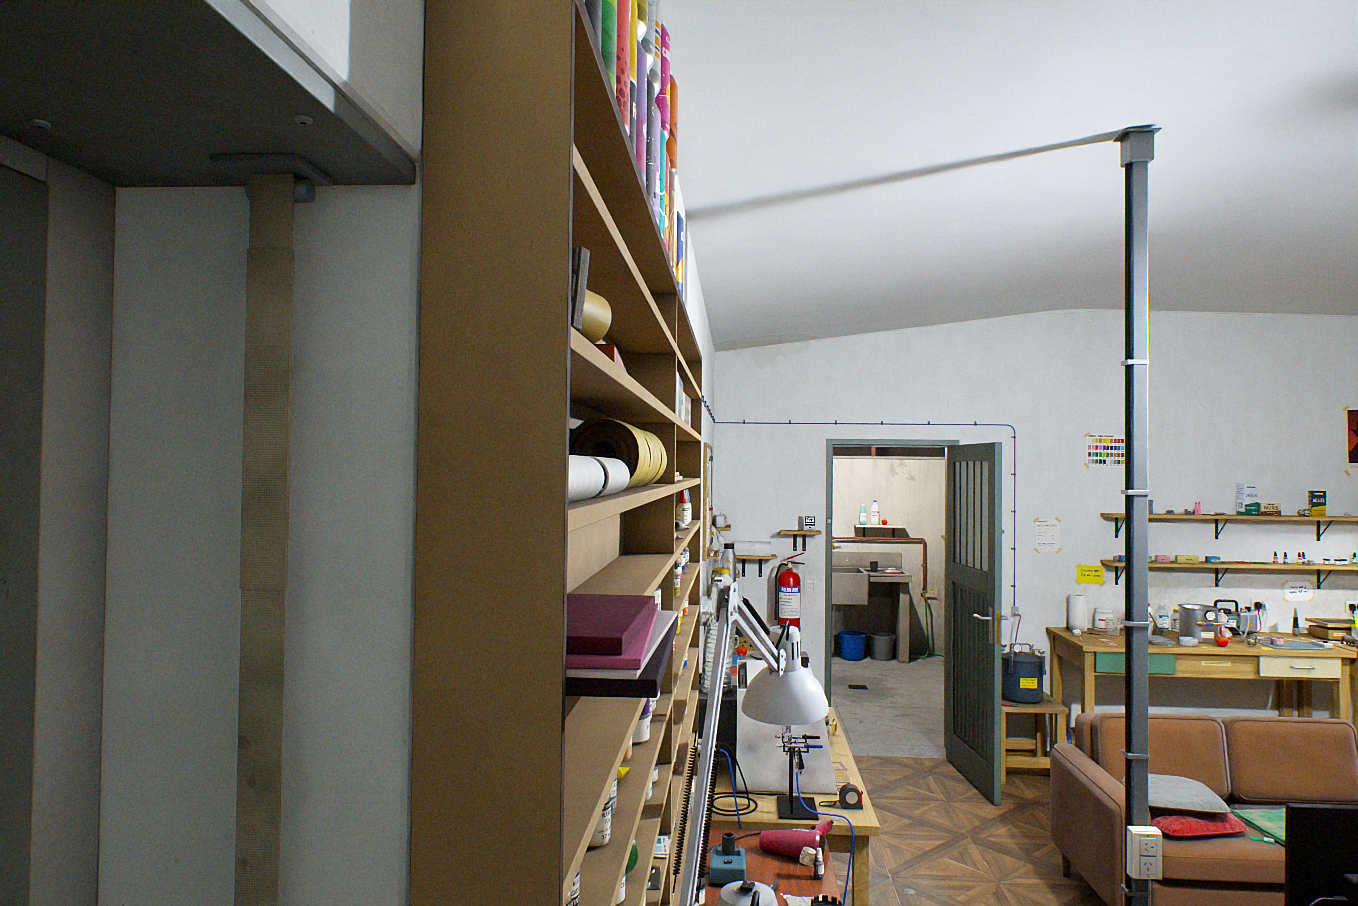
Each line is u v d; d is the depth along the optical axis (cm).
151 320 47.2
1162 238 379.3
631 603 59.7
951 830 448.5
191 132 39.3
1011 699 524.9
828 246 324.7
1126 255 234.7
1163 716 383.7
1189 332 557.3
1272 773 374.2
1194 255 421.1
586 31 50.0
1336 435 550.1
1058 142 237.7
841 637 848.6
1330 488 549.6
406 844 45.8
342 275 46.6
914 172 249.2
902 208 285.0
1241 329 555.3
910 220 301.1
